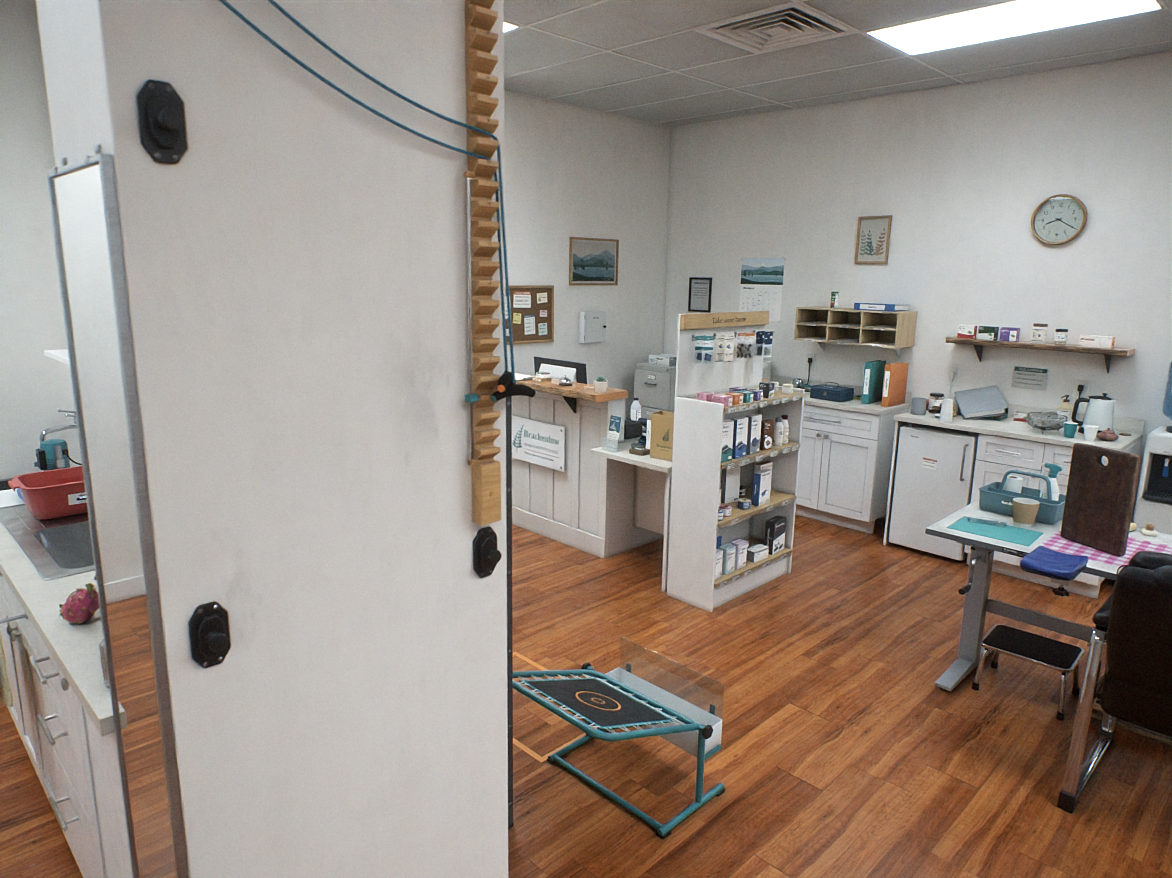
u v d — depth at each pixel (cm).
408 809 163.5
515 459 542.3
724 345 416.9
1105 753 296.8
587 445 487.9
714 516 403.8
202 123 114.7
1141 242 444.9
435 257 146.6
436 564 158.4
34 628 215.8
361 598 147.1
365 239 136.0
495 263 152.4
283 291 127.2
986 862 240.4
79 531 268.4
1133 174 443.3
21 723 268.9
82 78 113.4
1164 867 239.6
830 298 585.8
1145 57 432.3
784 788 273.4
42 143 362.0
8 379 367.2
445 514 158.0
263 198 122.6
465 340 154.6
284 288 127.3
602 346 651.0
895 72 476.5
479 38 142.4
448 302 150.3
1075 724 262.0
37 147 361.0
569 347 624.1
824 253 584.4
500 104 151.5
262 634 134.2
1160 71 428.5
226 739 132.6
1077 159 461.6
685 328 402.8
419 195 142.1
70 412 376.7
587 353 639.7
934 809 263.9
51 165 365.8
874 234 554.6
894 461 510.3
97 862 192.8
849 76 488.0
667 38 415.3
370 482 144.5
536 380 505.3
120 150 107.9
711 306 664.7
